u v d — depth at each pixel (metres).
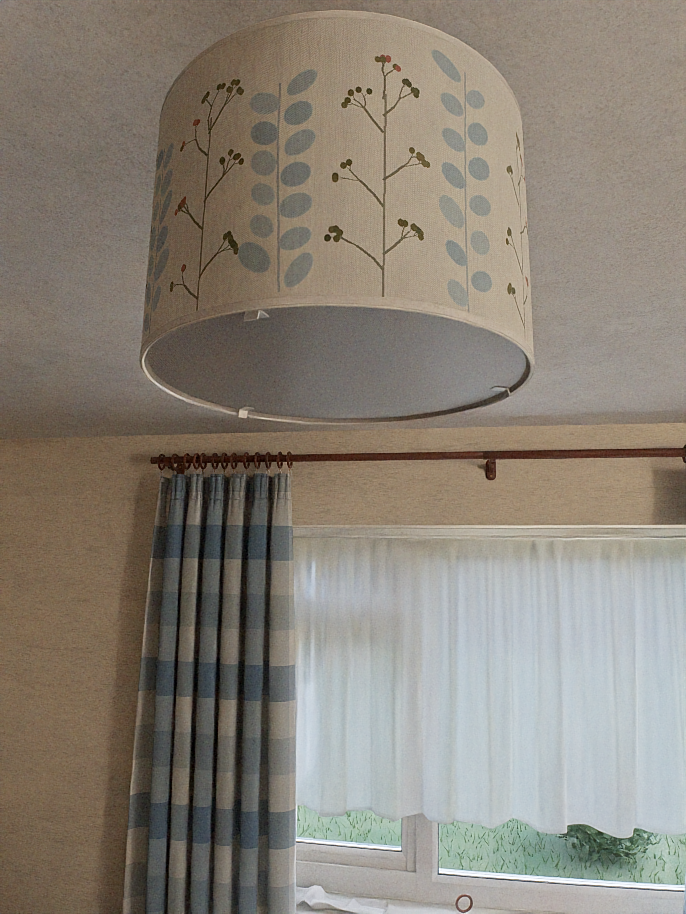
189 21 0.556
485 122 0.458
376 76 0.423
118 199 0.839
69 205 0.853
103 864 2.131
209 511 2.124
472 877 2.050
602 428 2.076
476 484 2.120
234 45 0.446
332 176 0.408
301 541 2.222
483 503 2.106
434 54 0.439
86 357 1.489
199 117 0.455
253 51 0.438
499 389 0.581
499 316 0.438
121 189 0.816
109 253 0.988
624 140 0.703
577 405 1.846
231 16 0.550
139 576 2.281
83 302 1.175
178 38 0.575
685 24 0.543
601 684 1.975
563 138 0.704
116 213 0.873
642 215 0.853
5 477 2.451
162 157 0.497
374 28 0.429
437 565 2.134
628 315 1.192
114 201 0.844
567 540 2.066
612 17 0.541
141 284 1.098
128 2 0.535
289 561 2.071
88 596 2.305
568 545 2.061
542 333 1.294
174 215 0.458
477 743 2.010
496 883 2.025
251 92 0.432
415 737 2.159
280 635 2.019
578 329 1.268
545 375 1.571
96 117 0.681
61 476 2.406
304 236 0.402
